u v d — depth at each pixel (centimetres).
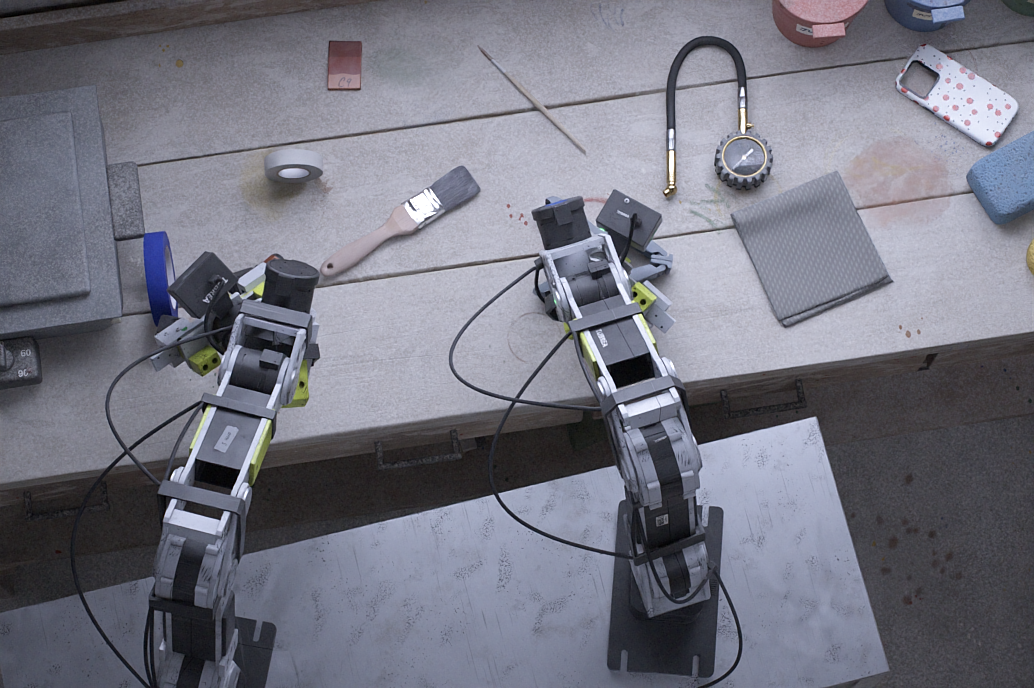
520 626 303.9
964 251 314.6
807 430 310.6
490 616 304.2
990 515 396.6
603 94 320.3
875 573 394.1
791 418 380.6
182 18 319.2
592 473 309.1
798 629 303.8
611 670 302.4
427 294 313.0
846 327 311.9
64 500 377.0
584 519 307.5
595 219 315.7
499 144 318.4
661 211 316.0
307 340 282.6
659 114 319.6
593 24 322.9
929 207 316.2
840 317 312.2
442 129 319.0
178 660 284.0
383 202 316.3
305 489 377.5
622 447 269.3
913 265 314.1
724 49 322.0
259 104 319.9
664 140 318.6
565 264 291.3
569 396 309.5
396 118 319.4
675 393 266.3
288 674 302.3
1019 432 400.3
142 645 303.2
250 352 279.2
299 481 377.9
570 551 306.4
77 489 318.8
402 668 302.5
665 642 302.4
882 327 311.9
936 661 390.3
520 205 316.2
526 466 378.5
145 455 307.4
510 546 306.6
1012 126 319.1
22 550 374.9
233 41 322.3
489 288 313.2
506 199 316.4
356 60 320.9
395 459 378.8
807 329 311.8
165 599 268.4
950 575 394.0
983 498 397.4
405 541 306.8
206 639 279.6
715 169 316.5
